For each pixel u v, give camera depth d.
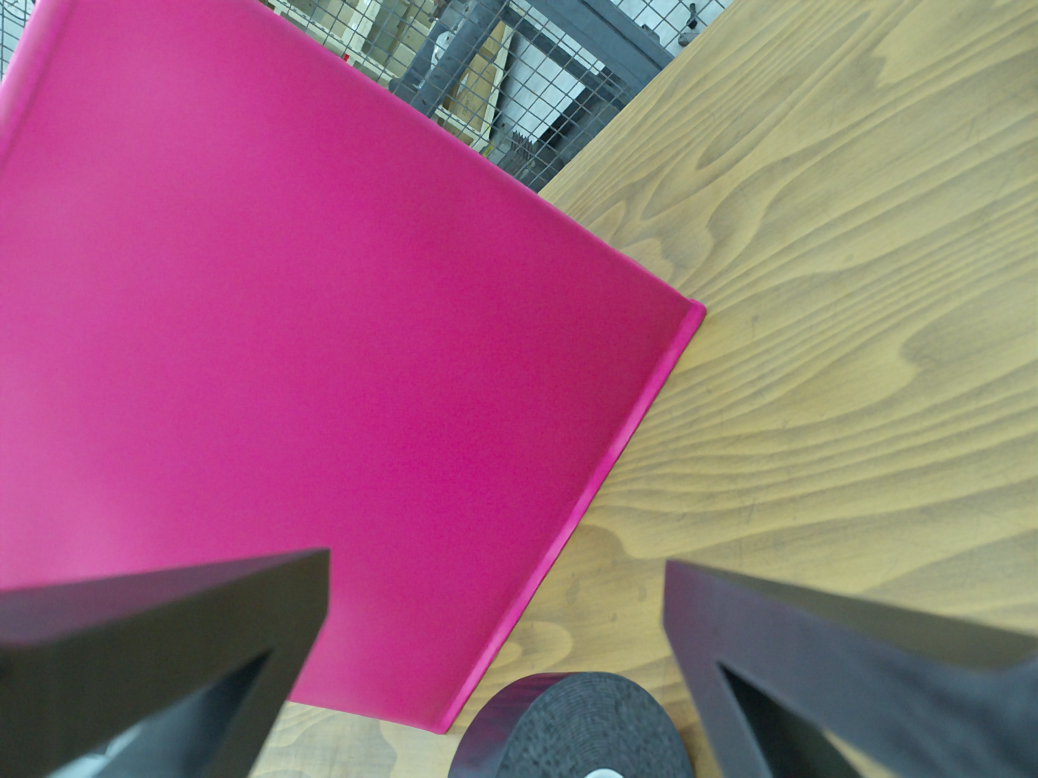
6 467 0.238
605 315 0.297
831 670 0.056
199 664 0.060
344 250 0.251
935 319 0.217
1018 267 0.201
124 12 0.208
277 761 0.539
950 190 0.232
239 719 0.069
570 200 0.510
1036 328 0.190
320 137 0.235
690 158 0.388
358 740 0.436
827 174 0.287
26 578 0.254
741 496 0.255
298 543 0.286
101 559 0.260
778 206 0.306
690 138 0.397
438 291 0.267
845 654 0.054
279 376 0.261
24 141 0.210
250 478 0.270
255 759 0.073
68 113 0.211
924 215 0.237
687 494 0.279
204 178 0.229
